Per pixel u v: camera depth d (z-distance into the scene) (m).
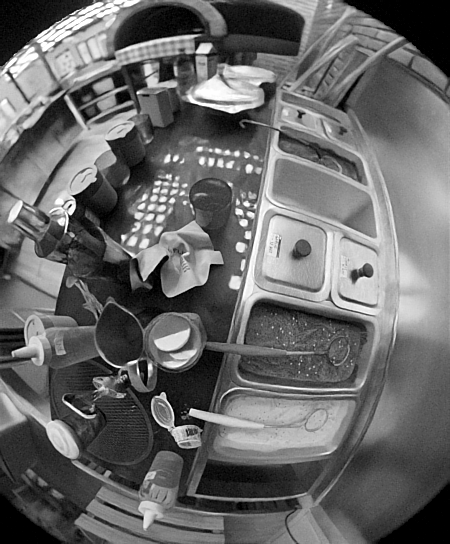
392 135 0.246
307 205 0.501
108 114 1.679
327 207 0.480
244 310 0.302
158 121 0.413
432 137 0.111
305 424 0.290
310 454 0.247
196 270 0.334
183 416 0.299
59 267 1.240
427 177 0.172
